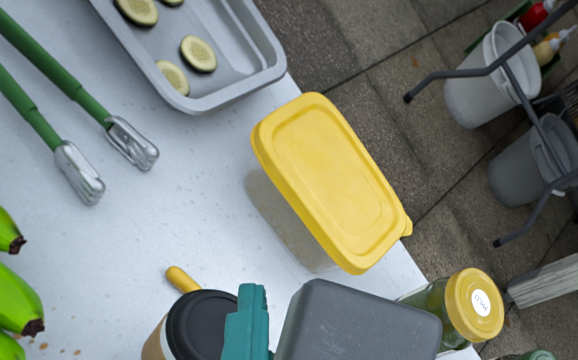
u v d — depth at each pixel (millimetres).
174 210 484
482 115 2102
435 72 1859
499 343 2016
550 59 2332
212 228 504
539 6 2343
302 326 80
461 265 1976
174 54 521
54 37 454
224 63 555
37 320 334
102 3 443
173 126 503
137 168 472
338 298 81
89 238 433
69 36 462
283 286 539
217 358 362
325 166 513
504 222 2221
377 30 1964
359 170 541
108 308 429
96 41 475
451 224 1992
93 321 420
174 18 530
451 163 2076
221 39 557
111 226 446
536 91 2064
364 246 523
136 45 453
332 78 1759
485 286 566
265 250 536
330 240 492
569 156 2196
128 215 457
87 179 414
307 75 1690
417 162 1944
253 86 521
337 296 80
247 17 544
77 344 410
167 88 462
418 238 1856
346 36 1849
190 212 494
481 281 563
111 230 445
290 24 1693
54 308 405
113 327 428
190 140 511
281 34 1659
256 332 211
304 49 1707
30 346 390
